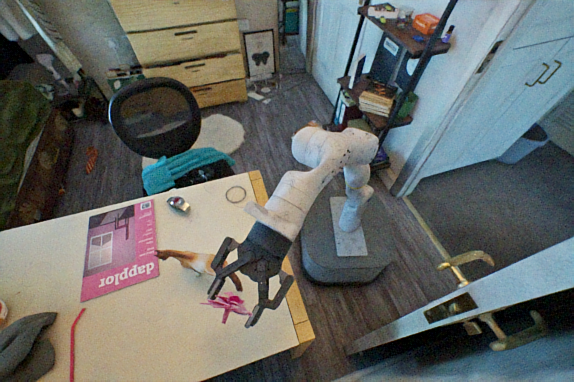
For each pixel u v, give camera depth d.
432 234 1.639
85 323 0.682
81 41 2.142
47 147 1.798
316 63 2.569
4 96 1.654
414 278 1.478
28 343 0.602
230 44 2.032
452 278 1.476
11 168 1.458
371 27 1.622
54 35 1.859
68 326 0.679
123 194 1.856
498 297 0.365
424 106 1.363
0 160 1.416
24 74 2.209
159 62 2.007
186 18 1.797
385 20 1.244
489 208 1.755
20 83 1.736
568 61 1.300
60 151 1.922
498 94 1.335
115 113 1.126
